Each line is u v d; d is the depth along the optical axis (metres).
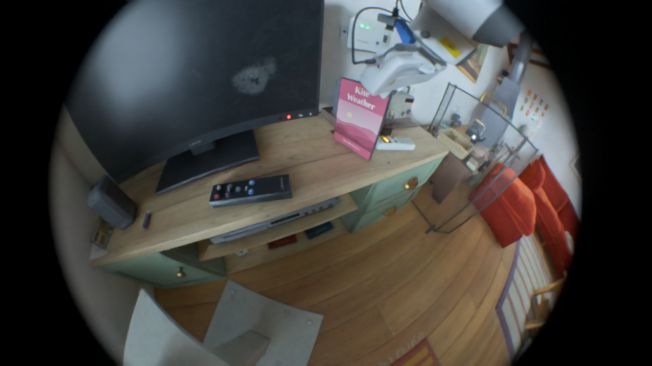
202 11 0.101
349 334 0.460
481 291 0.462
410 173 0.450
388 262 0.684
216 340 0.370
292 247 0.641
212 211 0.271
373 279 0.631
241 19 0.154
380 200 0.533
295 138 0.441
